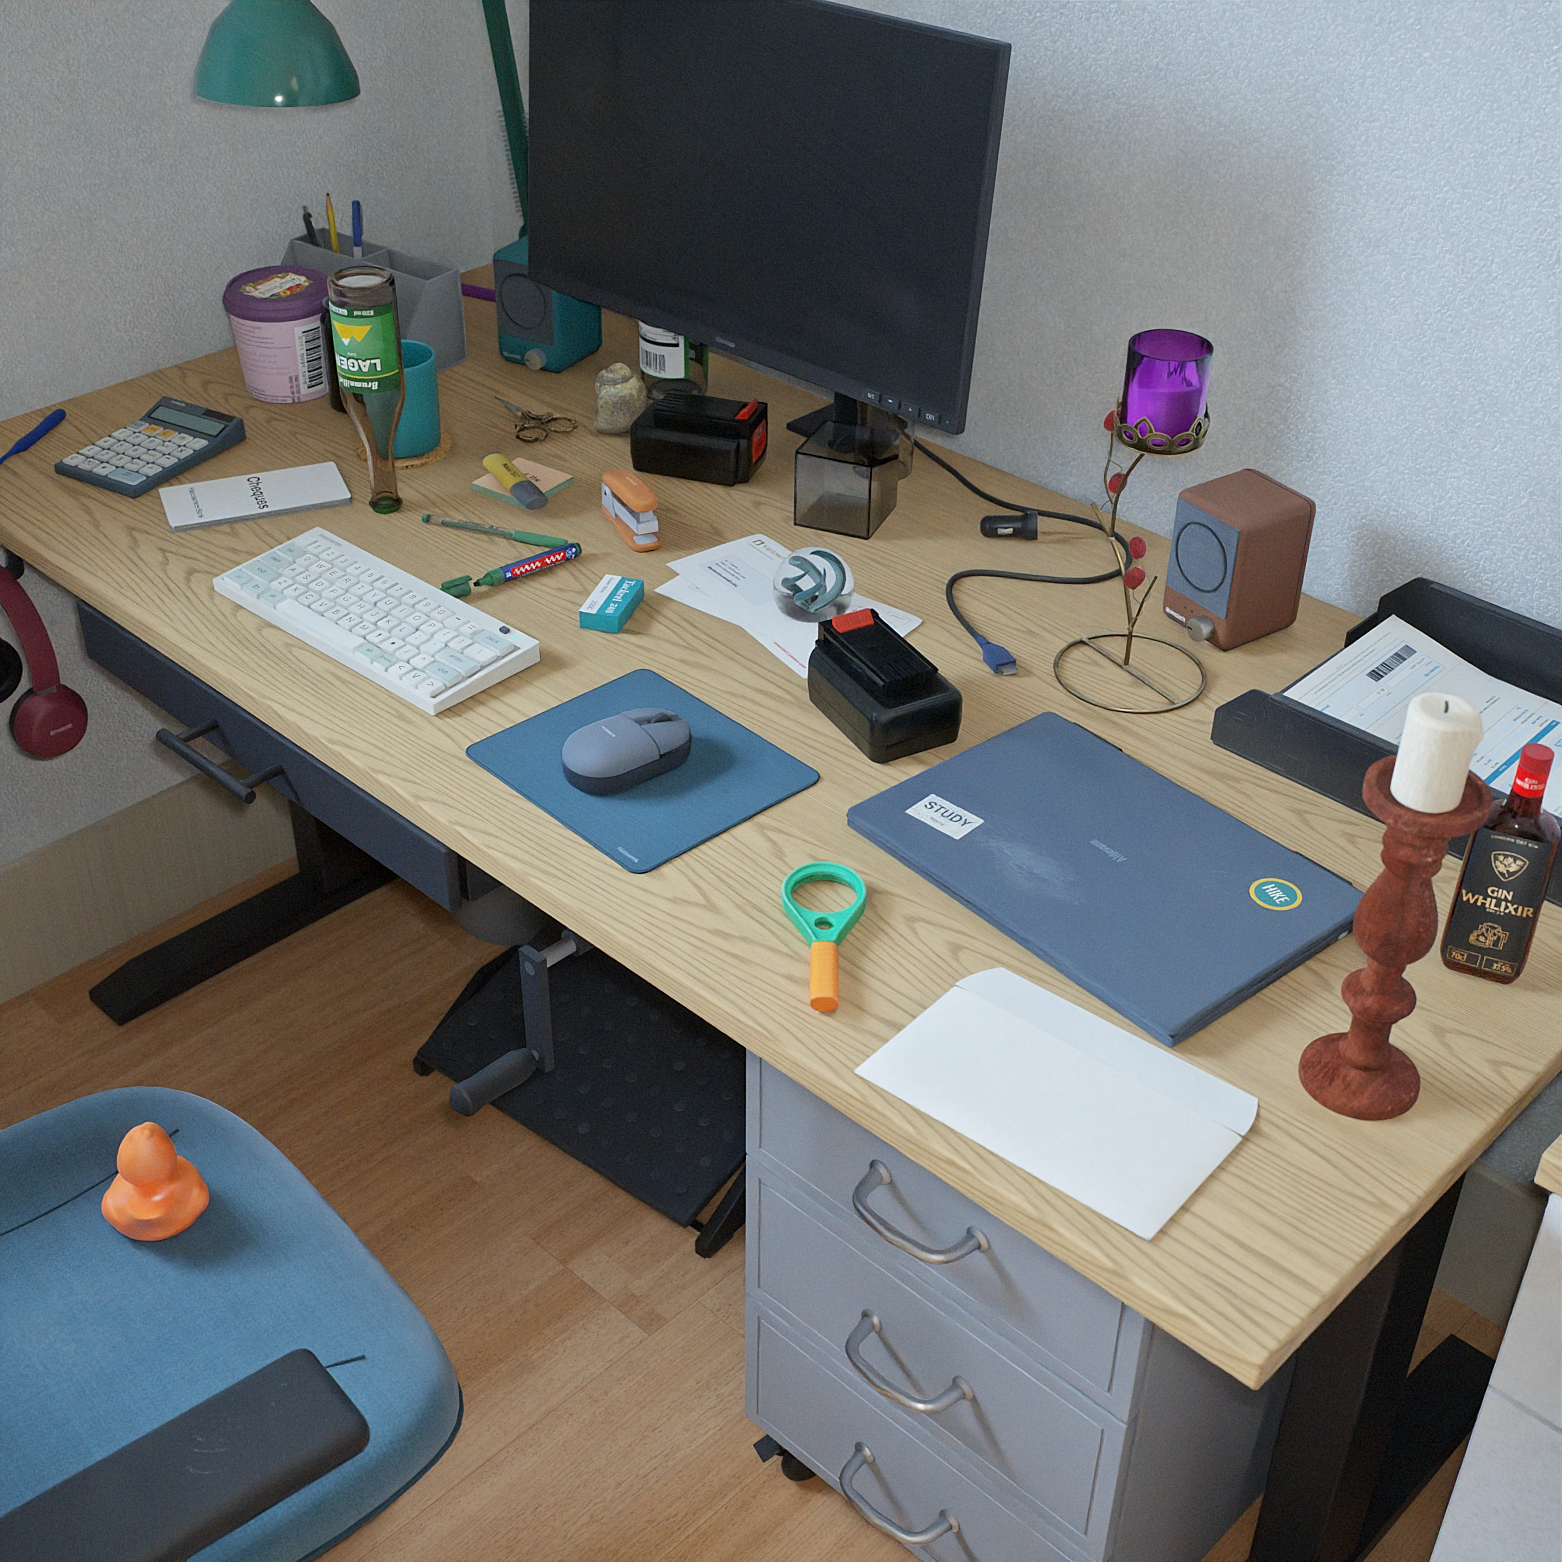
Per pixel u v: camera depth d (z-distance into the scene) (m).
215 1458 1.134
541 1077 2.231
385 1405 1.388
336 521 1.904
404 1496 1.865
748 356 1.866
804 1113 1.579
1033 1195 1.209
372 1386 1.403
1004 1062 1.297
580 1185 2.188
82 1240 1.511
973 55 1.593
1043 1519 1.578
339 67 1.740
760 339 1.848
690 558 1.845
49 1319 1.450
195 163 2.163
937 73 1.621
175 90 2.112
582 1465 1.895
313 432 2.062
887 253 1.718
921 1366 1.612
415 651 1.674
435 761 1.578
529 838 1.497
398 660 1.667
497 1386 1.969
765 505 1.942
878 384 1.776
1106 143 1.810
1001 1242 1.465
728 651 1.719
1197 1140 1.242
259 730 1.671
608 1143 2.155
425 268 2.182
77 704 1.983
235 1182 1.569
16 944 2.398
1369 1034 1.258
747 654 1.716
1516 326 1.609
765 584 1.808
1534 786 1.294
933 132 1.643
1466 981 1.376
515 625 1.750
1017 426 2.022
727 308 1.861
